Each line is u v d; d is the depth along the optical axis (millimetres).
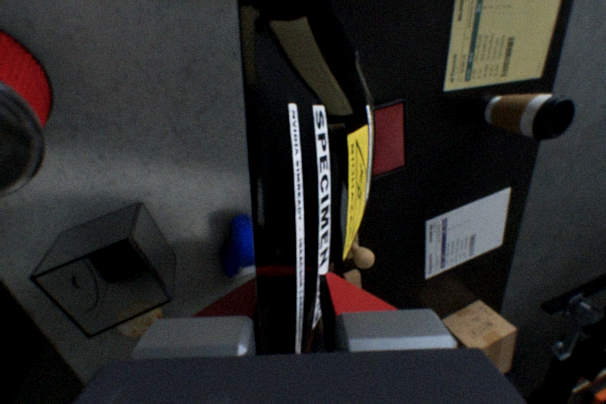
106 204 298
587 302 2055
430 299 685
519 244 2368
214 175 323
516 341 3059
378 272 590
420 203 553
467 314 729
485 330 685
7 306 1259
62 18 234
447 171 544
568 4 486
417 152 504
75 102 257
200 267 362
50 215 285
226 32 274
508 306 2710
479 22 444
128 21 248
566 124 441
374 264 577
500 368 726
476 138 536
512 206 649
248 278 392
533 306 2875
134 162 292
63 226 293
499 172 592
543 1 466
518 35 476
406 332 61
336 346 66
